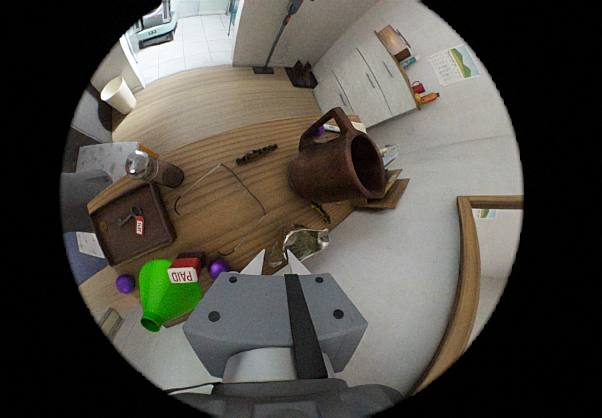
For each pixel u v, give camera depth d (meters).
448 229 0.142
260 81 1.038
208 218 0.208
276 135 0.275
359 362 0.061
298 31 0.668
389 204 0.292
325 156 0.170
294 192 0.296
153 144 0.627
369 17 0.414
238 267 0.232
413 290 0.106
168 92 0.625
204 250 0.201
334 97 1.143
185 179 0.188
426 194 0.277
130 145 0.215
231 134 0.227
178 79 0.647
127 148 0.210
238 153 0.236
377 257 0.199
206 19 0.574
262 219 0.260
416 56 0.392
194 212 0.196
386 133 1.069
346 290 0.167
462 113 0.366
